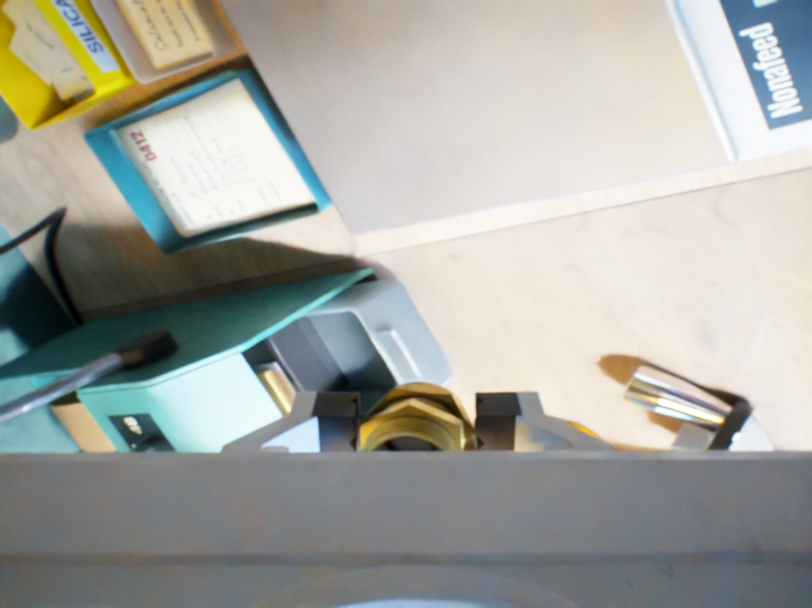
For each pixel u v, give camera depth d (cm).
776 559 15.3
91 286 78.4
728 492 17.0
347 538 15.8
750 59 38.9
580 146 43.3
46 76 64.3
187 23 56.0
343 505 16.7
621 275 52.2
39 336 81.6
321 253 62.9
